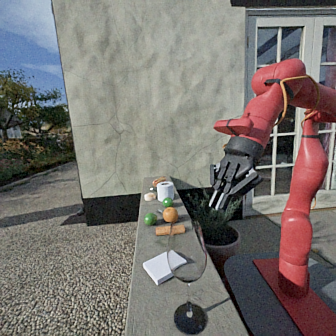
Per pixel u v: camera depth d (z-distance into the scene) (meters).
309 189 0.623
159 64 1.591
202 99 1.677
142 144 1.698
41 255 1.383
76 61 1.527
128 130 1.664
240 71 1.665
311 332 0.570
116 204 1.775
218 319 0.392
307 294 0.698
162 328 0.381
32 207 2.411
